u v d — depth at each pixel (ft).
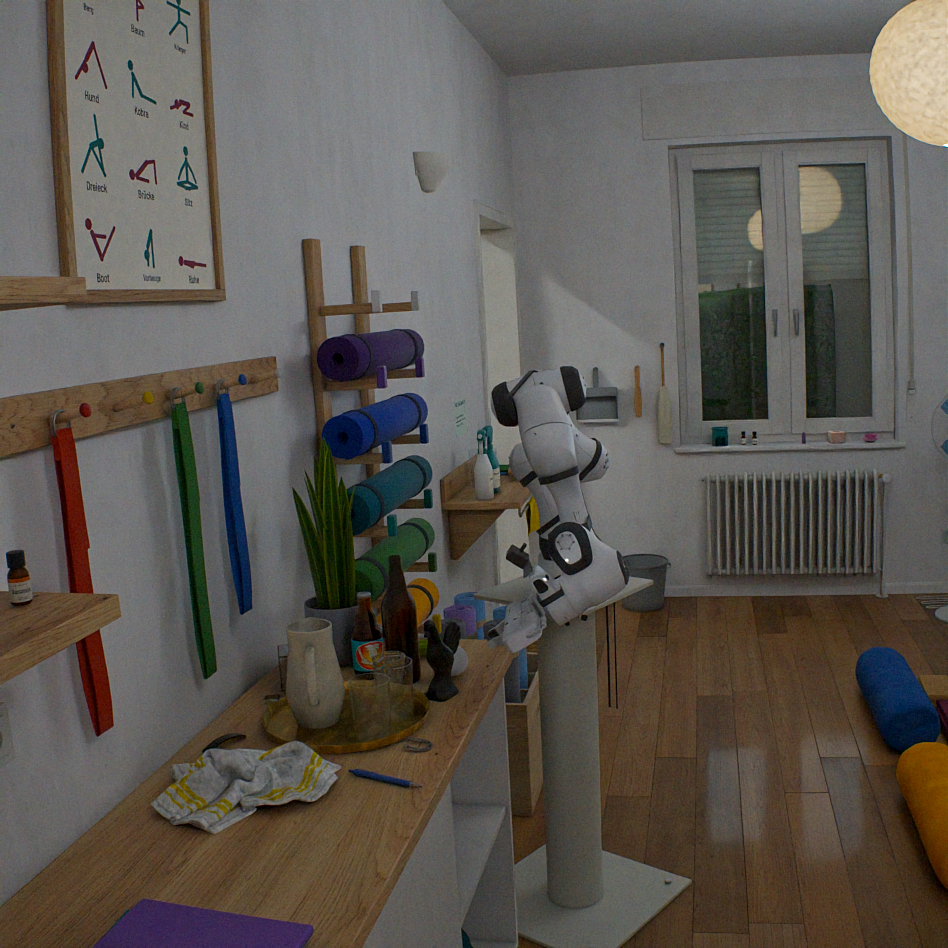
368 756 5.661
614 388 18.016
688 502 18.249
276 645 7.441
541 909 8.848
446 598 12.494
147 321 5.735
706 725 12.747
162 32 5.786
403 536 9.300
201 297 6.261
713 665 14.872
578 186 17.719
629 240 17.695
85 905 4.163
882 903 8.479
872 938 7.985
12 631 3.240
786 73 16.642
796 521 17.897
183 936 3.790
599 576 6.557
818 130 16.662
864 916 8.319
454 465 13.068
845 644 15.309
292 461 7.842
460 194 13.754
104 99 5.196
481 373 14.836
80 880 4.373
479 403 14.652
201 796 5.077
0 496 4.417
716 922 8.487
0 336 4.427
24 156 4.569
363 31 9.678
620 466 18.399
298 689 5.968
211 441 6.513
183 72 6.062
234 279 6.874
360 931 3.975
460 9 13.358
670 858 9.636
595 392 18.084
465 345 13.849
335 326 8.845
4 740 4.304
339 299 8.955
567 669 8.465
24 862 4.423
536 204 17.925
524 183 17.905
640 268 17.738
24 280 3.140
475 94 14.890
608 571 6.552
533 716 10.879
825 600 17.631
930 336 16.878
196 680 6.209
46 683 4.702
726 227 17.995
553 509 8.340
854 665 14.393
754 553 17.754
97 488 5.208
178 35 5.982
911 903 8.417
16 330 4.544
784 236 17.533
